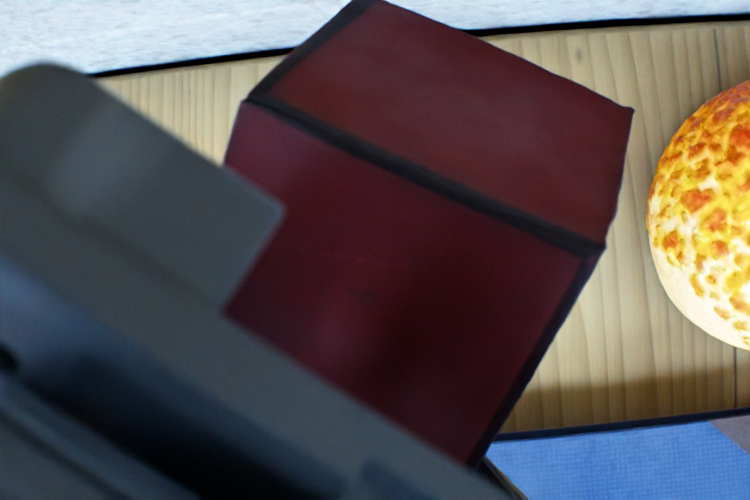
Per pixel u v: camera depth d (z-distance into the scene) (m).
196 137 0.453
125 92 0.463
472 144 0.132
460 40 0.158
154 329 0.052
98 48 0.426
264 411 0.052
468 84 0.147
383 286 0.131
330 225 0.129
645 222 0.401
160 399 0.056
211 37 0.422
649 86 0.401
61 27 0.384
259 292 0.138
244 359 0.054
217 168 0.062
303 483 0.054
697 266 0.347
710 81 0.394
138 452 0.061
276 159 0.127
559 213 0.125
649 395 0.399
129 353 0.051
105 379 0.057
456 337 0.131
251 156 0.128
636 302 0.401
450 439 0.140
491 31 0.433
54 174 0.055
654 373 0.399
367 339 0.136
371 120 0.129
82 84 0.060
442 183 0.122
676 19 0.412
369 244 0.128
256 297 0.139
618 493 0.379
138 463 0.054
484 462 0.176
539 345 0.128
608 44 0.406
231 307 0.141
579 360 0.407
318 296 0.135
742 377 0.389
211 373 0.052
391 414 0.141
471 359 0.132
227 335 0.054
